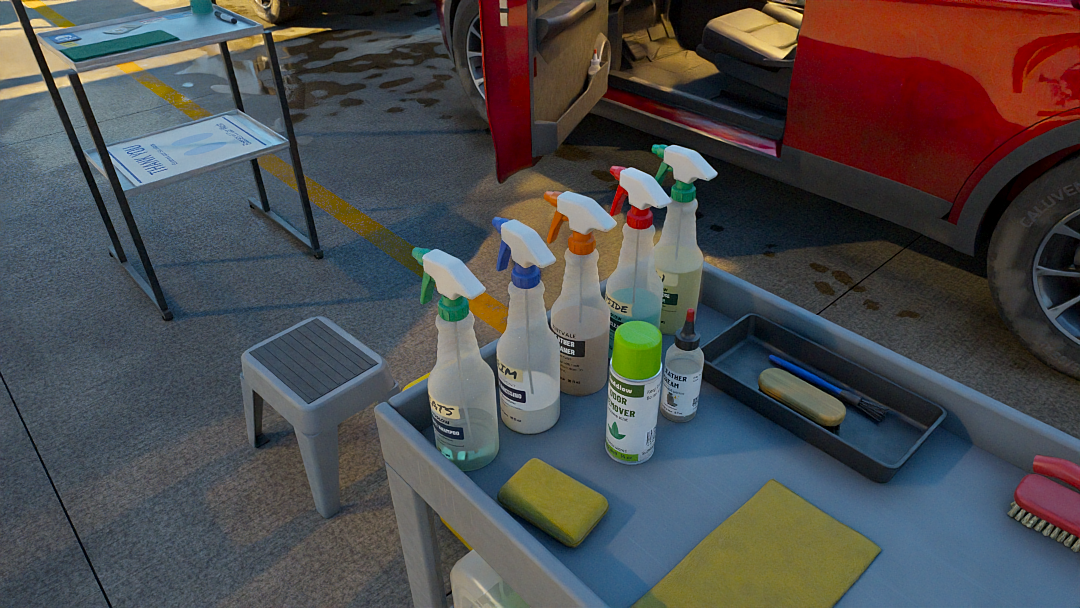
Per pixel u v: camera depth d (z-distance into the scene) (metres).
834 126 2.454
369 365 1.814
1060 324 2.161
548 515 0.884
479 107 3.845
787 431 1.031
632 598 0.825
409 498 1.027
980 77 2.056
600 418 1.058
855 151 2.446
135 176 2.361
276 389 1.758
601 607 0.740
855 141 2.426
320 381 1.766
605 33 3.030
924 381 1.022
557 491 0.913
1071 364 2.156
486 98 2.327
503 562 0.857
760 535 0.883
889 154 2.359
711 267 1.249
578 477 0.969
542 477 0.932
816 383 1.096
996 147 2.082
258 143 2.562
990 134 2.084
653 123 3.075
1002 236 2.167
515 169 2.484
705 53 3.022
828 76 2.385
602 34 2.979
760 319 1.176
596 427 1.044
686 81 3.288
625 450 0.971
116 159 2.472
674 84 3.259
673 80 3.302
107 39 2.273
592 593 0.754
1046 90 1.943
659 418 1.056
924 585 0.832
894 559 0.860
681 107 3.036
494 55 2.269
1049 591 0.823
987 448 0.993
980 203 2.183
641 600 0.815
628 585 0.838
